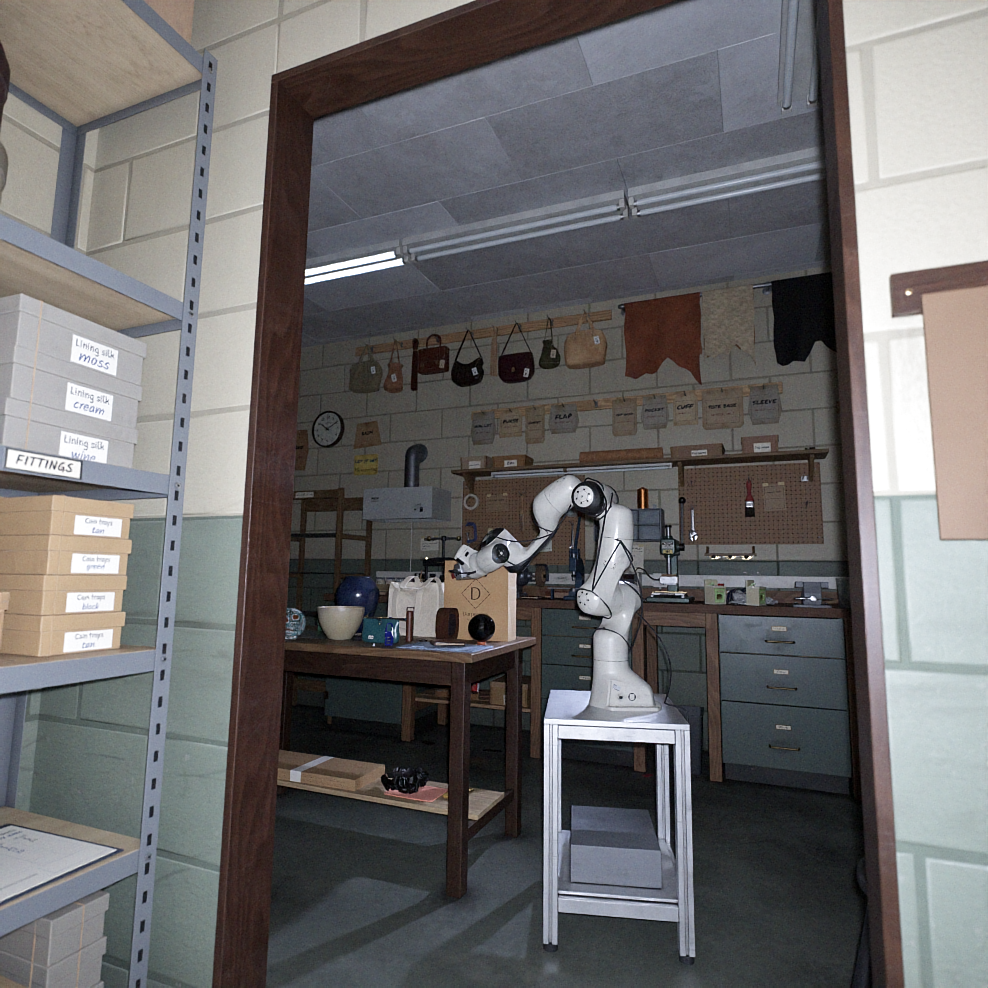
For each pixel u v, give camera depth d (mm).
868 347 878
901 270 873
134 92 1447
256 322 1311
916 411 846
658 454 3885
